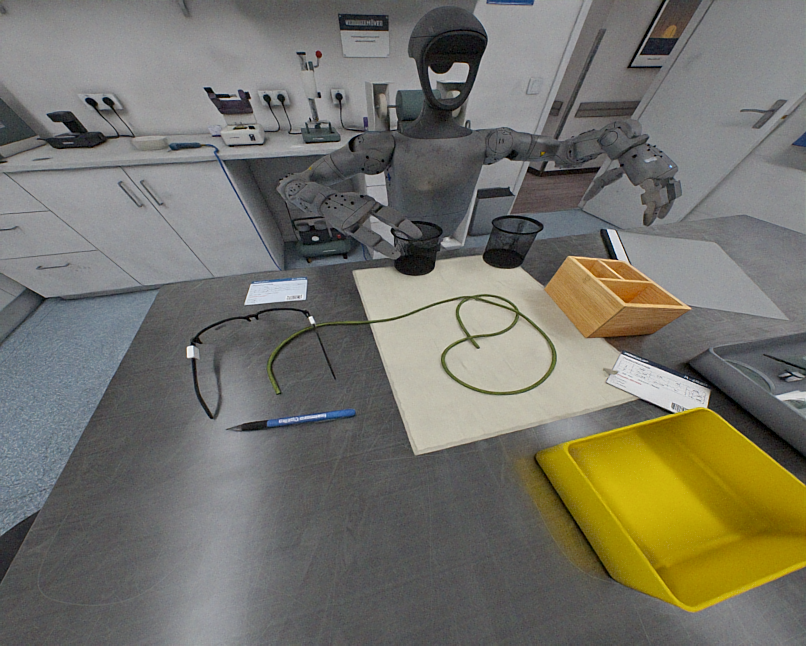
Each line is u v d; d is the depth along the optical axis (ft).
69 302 5.634
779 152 5.263
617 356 1.275
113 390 1.150
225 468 0.928
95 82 4.348
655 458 0.941
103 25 3.915
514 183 7.653
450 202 2.174
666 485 0.881
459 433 1.011
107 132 4.871
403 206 2.154
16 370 4.388
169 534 0.798
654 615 0.680
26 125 4.275
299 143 4.541
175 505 0.850
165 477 0.908
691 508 0.836
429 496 0.867
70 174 3.816
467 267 1.832
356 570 0.741
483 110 5.939
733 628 0.664
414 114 4.681
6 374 4.332
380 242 1.467
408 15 4.508
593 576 0.732
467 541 0.785
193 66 4.442
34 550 0.772
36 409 3.893
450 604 0.694
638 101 10.024
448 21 1.337
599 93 9.538
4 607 0.691
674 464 0.927
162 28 4.055
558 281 1.505
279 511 0.839
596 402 1.103
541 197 9.985
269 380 1.185
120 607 0.691
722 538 0.782
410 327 1.414
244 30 4.248
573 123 10.211
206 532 0.801
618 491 0.869
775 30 4.709
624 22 8.055
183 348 1.318
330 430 1.023
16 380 4.249
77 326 5.120
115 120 4.765
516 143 1.986
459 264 1.860
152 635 0.657
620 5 7.718
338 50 4.665
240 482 0.897
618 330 1.305
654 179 1.505
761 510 0.806
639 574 0.626
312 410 1.082
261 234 5.239
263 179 5.993
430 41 1.391
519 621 0.673
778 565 0.610
